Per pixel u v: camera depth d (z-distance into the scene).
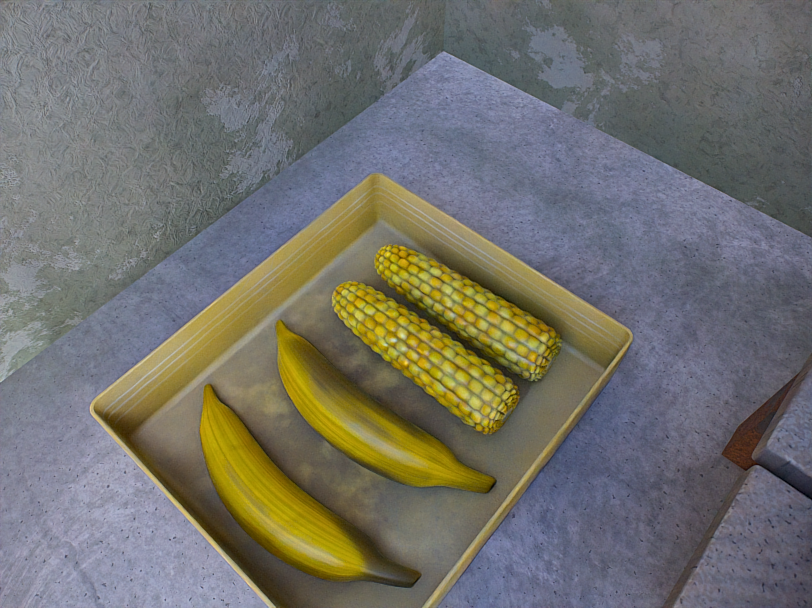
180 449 0.496
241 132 0.591
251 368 0.535
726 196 0.638
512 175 0.660
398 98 0.731
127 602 0.438
